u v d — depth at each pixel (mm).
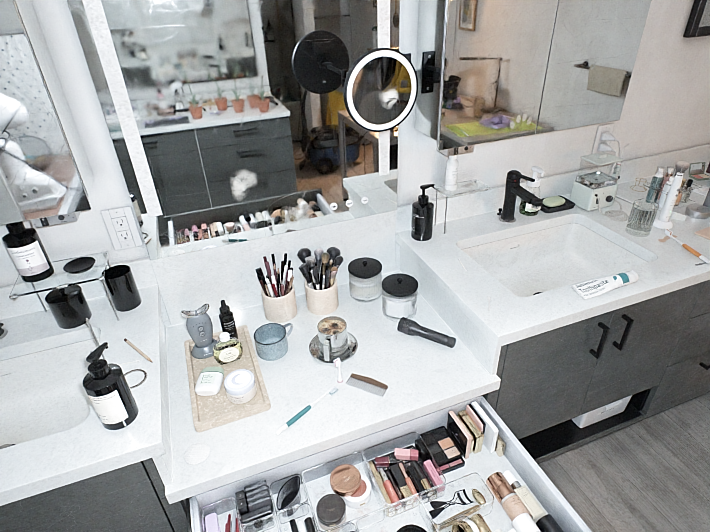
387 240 1528
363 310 1426
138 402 947
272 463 1008
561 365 1273
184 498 962
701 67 1667
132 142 1092
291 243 1403
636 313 1280
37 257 1076
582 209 1616
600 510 1633
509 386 1232
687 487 1692
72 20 965
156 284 1309
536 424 1386
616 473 1749
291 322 1390
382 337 1317
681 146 1837
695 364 1579
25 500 842
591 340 1265
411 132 1377
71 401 1182
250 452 1014
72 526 915
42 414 1152
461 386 1152
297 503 1028
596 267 1569
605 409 1581
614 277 1208
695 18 1518
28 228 1076
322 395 1131
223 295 1407
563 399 1370
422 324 1359
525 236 1564
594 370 1353
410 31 1229
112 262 1247
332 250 1387
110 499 916
